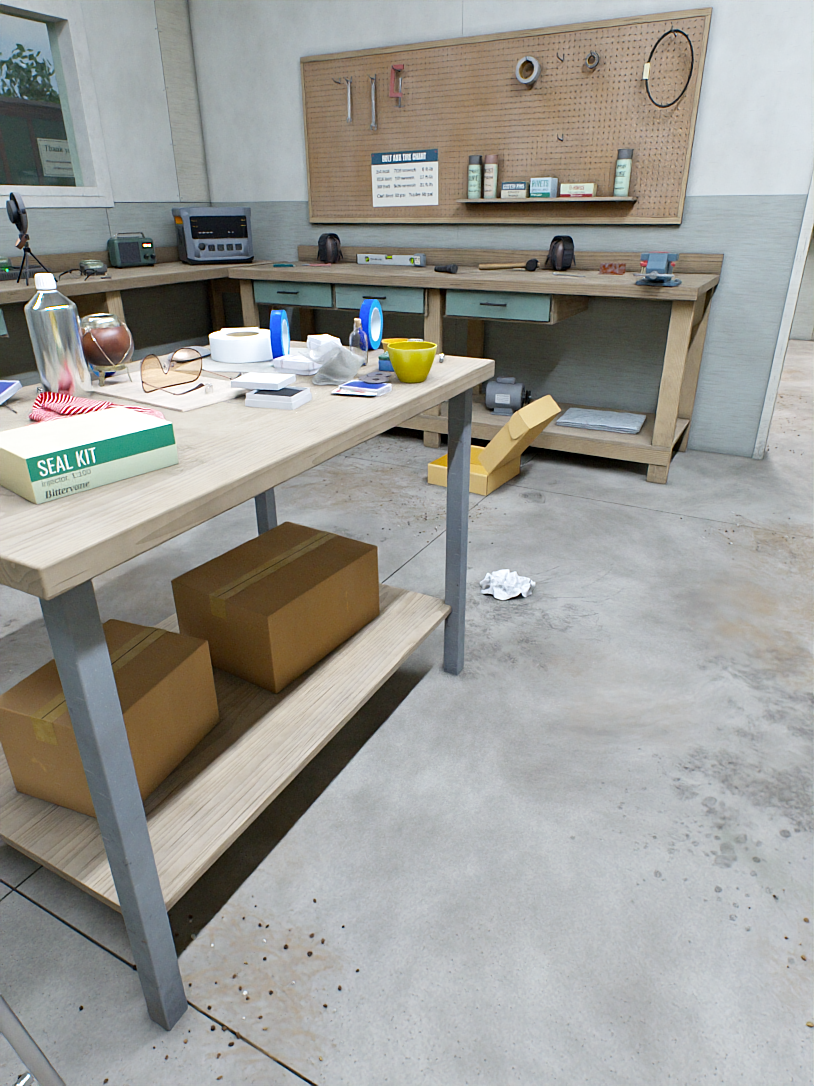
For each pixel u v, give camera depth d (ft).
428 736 5.763
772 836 4.826
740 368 11.594
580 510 10.005
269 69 13.536
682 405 12.022
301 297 12.631
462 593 6.193
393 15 12.097
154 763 4.230
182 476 3.128
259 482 3.251
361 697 5.072
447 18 11.711
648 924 4.243
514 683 6.394
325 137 13.418
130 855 3.179
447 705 6.119
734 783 5.270
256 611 4.888
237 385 4.328
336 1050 3.623
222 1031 3.710
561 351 12.899
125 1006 3.830
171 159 14.225
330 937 4.183
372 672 5.343
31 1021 3.763
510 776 5.352
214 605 5.115
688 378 11.814
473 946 4.126
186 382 4.695
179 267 13.343
